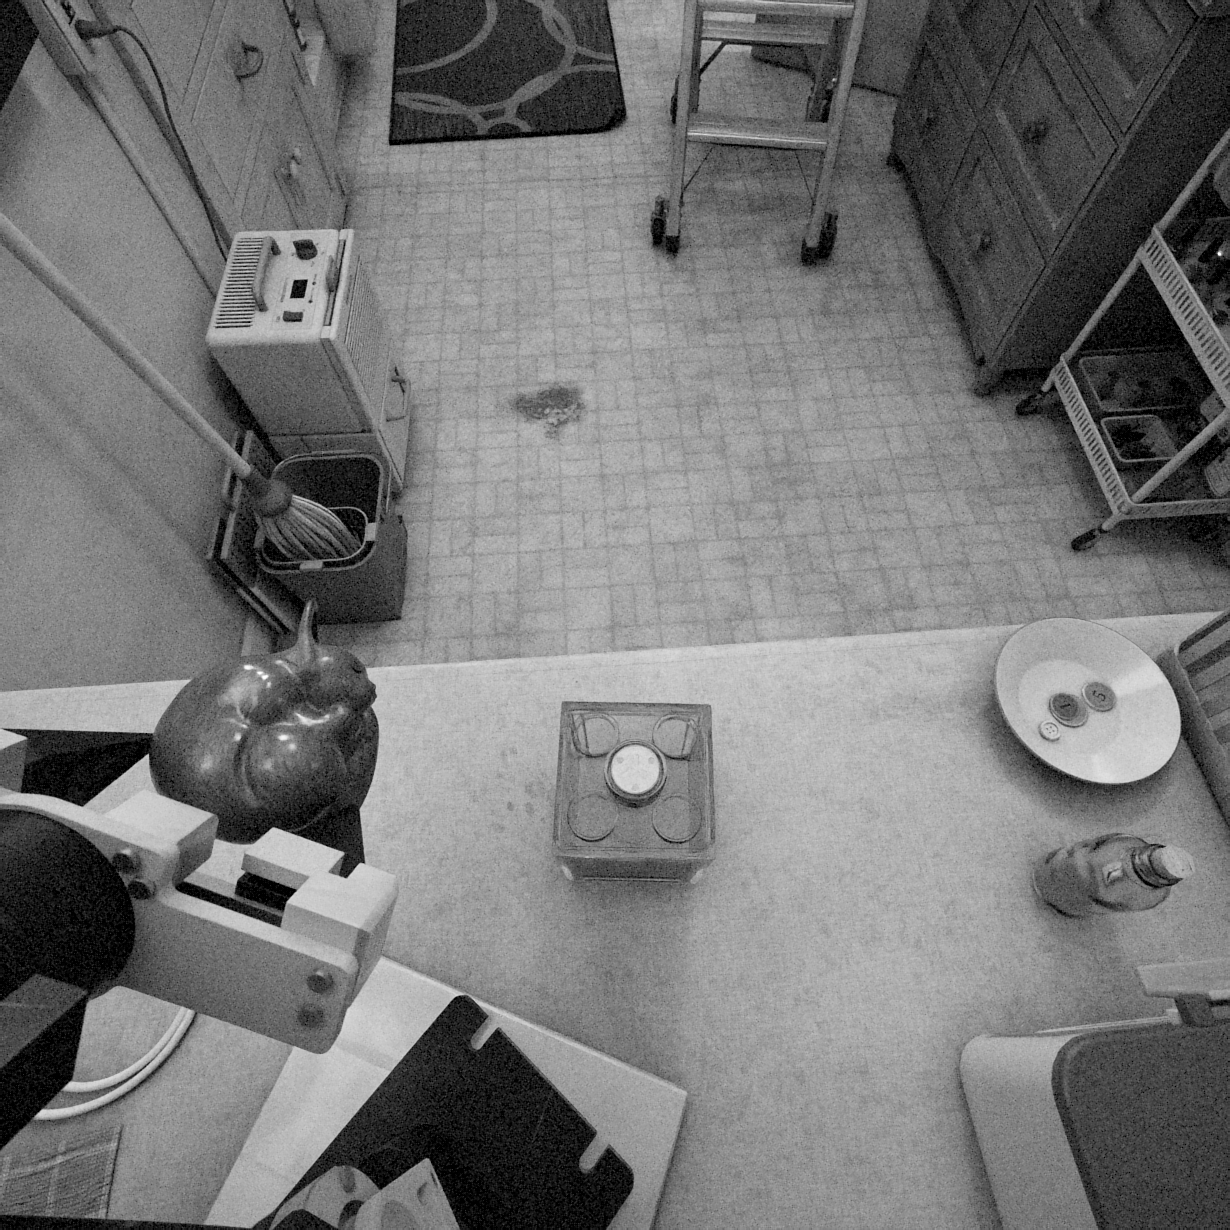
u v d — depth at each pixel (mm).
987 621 1546
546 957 419
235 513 1292
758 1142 379
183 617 1211
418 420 1794
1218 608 1561
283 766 248
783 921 428
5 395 880
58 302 978
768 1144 379
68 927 160
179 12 1311
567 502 1683
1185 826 453
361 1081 378
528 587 1582
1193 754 474
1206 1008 297
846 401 1824
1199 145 1288
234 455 1116
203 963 179
